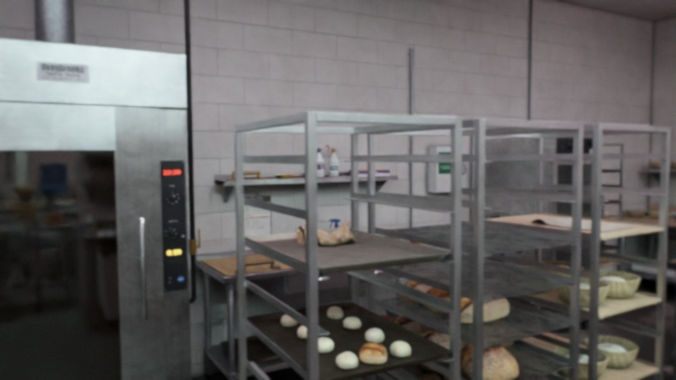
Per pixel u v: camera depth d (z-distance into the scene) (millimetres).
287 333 1896
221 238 3978
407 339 1825
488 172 5135
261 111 4087
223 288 4005
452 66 5017
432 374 2148
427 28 4848
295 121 1453
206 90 3868
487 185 5153
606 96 6204
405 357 1662
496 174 5047
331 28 4355
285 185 4218
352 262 1615
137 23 3612
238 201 1958
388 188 4718
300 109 4251
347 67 4448
